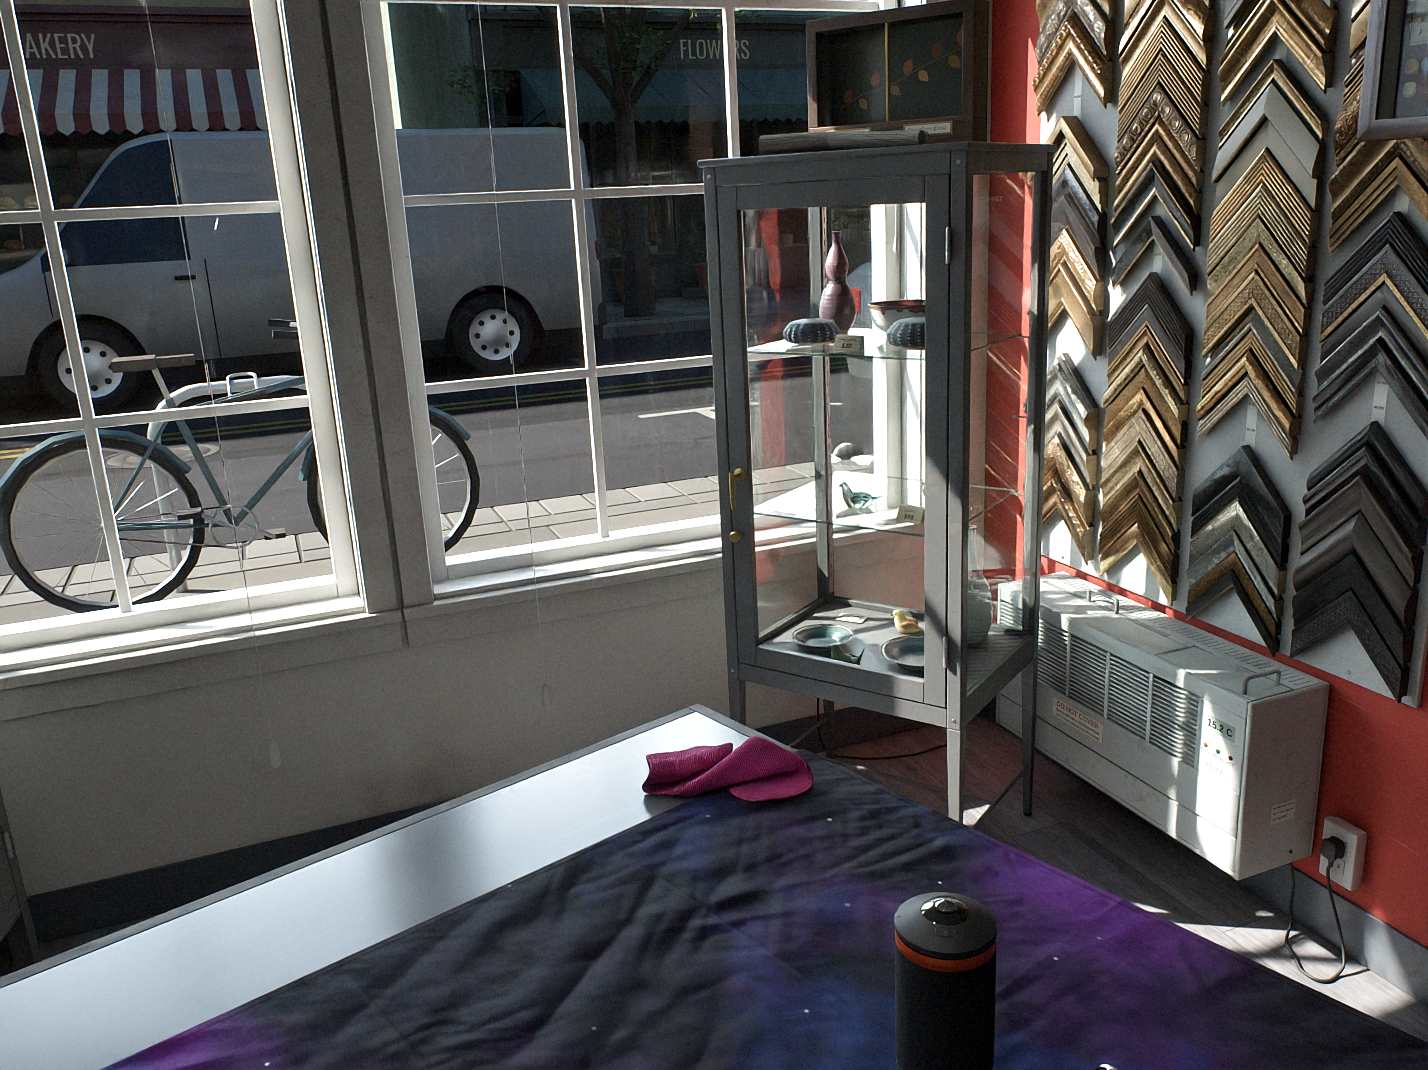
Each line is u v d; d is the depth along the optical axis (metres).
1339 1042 0.765
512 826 1.084
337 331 2.306
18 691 2.237
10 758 2.272
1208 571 2.307
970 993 0.689
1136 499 2.461
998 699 2.776
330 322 2.297
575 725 2.739
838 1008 0.819
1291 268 2.009
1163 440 2.370
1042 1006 0.812
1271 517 2.134
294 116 2.230
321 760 2.518
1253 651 2.266
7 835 2.124
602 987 0.852
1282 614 2.168
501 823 1.090
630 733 1.263
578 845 1.047
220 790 2.447
